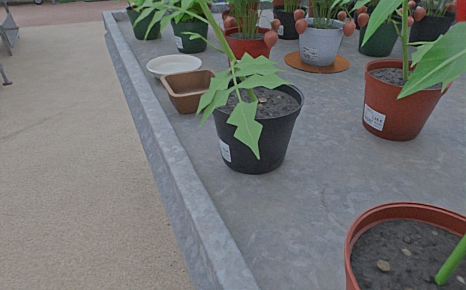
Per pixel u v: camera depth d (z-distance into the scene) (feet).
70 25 12.650
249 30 2.402
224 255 0.981
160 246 3.979
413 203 0.864
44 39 11.057
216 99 0.995
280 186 1.410
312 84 2.335
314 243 1.157
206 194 1.204
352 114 1.967
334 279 1.038
